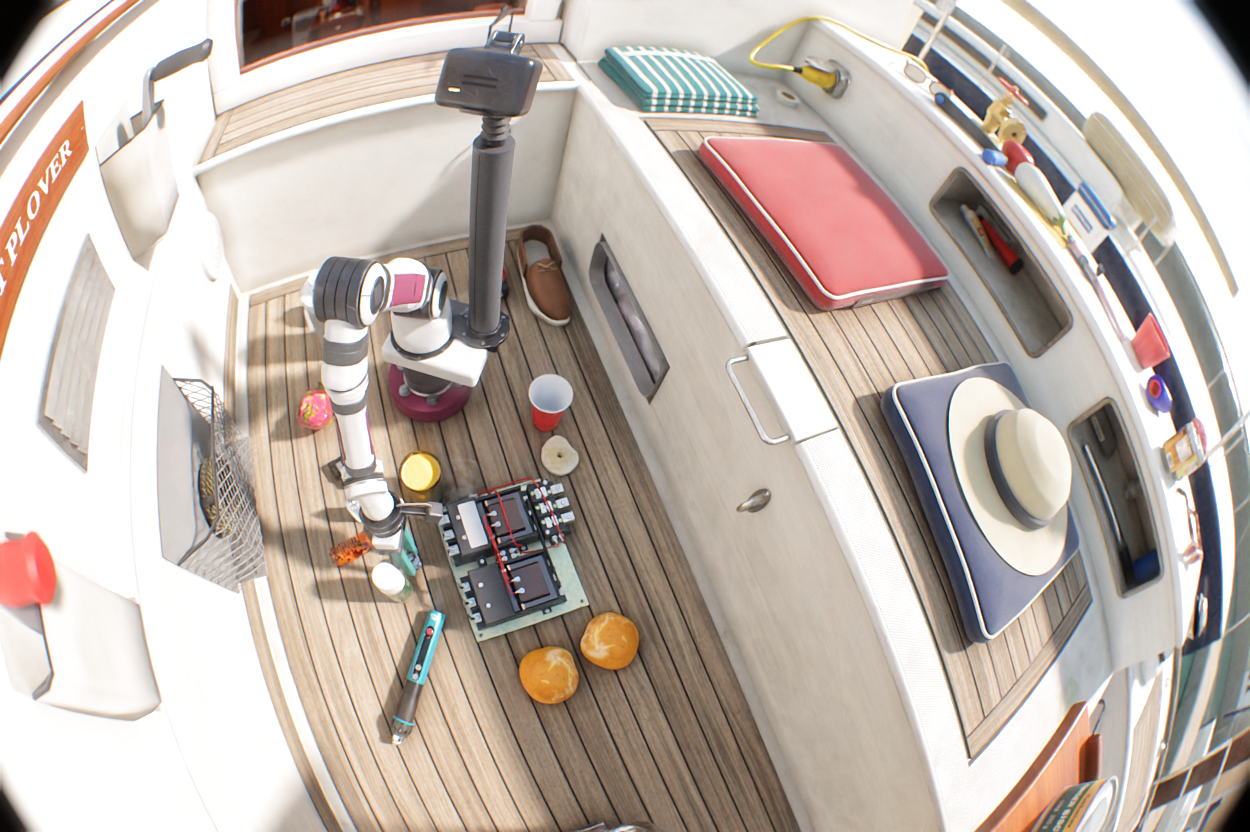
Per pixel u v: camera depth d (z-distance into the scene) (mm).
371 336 1047
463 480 965
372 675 771
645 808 770
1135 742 536
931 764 486
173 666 377
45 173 109
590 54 961
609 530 988
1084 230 1416
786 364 691
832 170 875
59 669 107
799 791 828
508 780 747
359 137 834
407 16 3588
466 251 1199
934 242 962
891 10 937
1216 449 616
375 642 798
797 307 745
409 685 755
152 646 345
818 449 643
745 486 801
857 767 646
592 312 1203
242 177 747
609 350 1168
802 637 740
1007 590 558
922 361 772
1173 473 546
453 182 1064
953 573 588
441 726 764
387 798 673
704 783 810
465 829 683
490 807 715
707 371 819
